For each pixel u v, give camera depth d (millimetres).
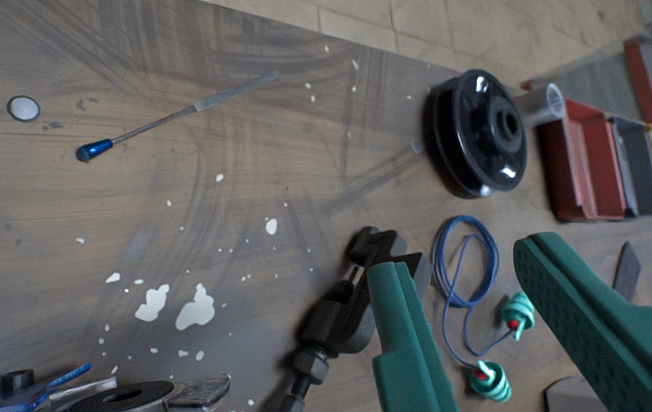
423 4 1990
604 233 626
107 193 238
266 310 283
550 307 110
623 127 696
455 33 2108
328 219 327
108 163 242
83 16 247
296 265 303
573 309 98
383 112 386
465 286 411
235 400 260
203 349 254
